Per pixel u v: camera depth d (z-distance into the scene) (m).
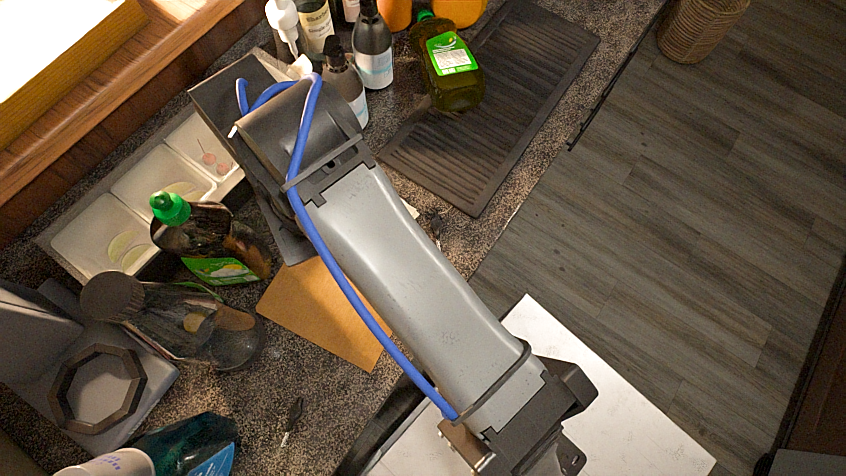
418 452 0.641
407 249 0.260
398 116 0.767
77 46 0.552
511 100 0.777
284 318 0.638
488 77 0.794
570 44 0.827
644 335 1.576
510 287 1.616
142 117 0.735
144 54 0.602
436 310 0.257
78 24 0.602
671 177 1.804
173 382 0.604
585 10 0.870
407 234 0.261
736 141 1.878
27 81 0.525
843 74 2.032
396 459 0.637
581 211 1.734
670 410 1.491
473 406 0.247
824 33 2.116
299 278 0.659
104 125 0.686
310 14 0.697
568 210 1.733
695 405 1.500
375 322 0.239
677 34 1.923
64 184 0.686
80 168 0.693
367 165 0.258
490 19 0.843
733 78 1.996
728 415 1.493
